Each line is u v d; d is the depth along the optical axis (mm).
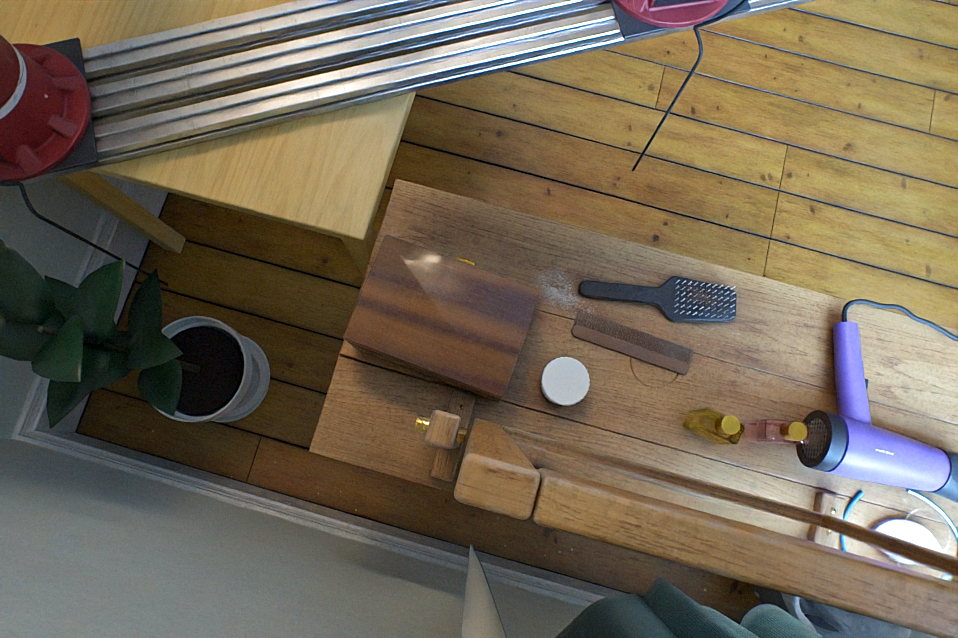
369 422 900
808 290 943
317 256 1723
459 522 1594
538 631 1061
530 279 942
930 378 920
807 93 1833
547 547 1585
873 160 1795
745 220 1756
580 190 1767
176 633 650
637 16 936
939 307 1714
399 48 961
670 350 920
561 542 1587
